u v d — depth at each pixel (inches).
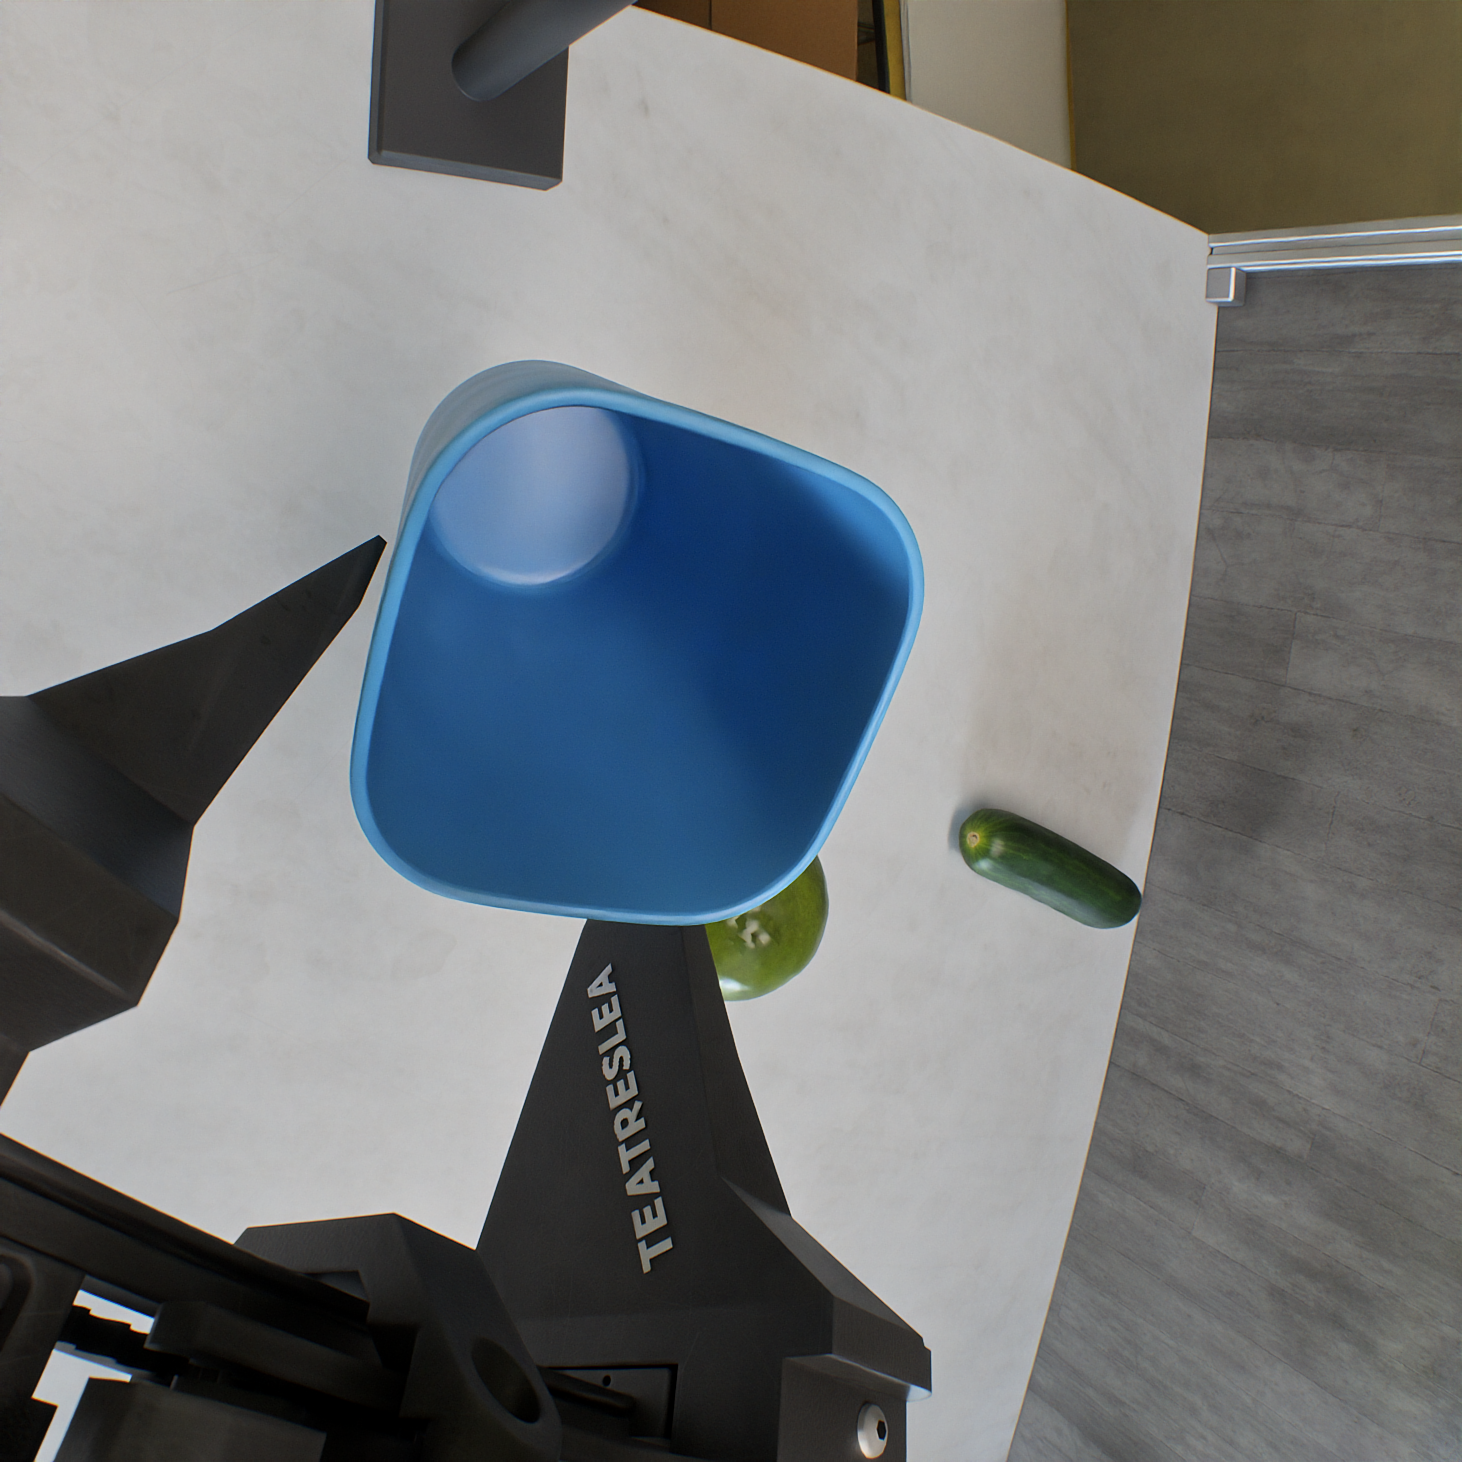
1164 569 22.18
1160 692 23.23
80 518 9.52
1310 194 41.49
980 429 17.38
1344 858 20.49
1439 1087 18.86
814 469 4.31
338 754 11.85
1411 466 18.44
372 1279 2.94
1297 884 21.47
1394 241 17.53
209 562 10.45
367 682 4.08
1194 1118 24.07
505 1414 2.44
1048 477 18.84
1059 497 19.18
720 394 13.99
